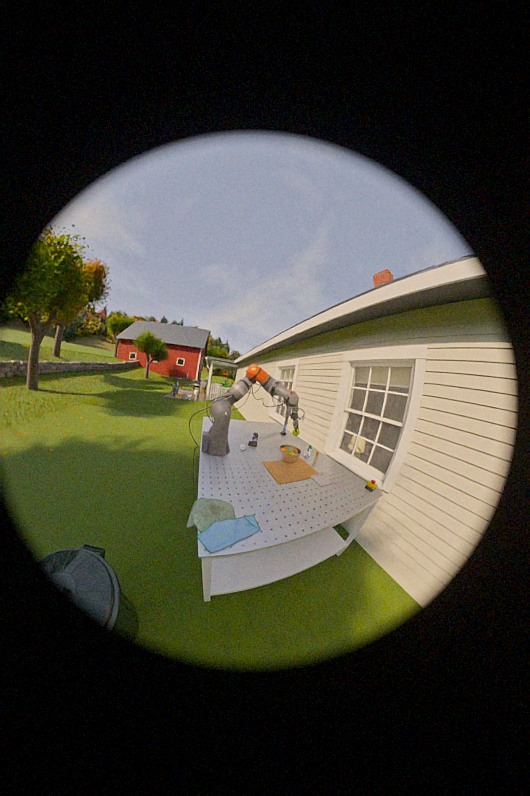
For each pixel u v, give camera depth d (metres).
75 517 0.612
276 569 0.657
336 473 1.054
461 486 0.346
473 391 0.369
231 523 0.510
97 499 0.924
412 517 0.604
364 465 1.279
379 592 0.406
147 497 1.262
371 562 0.705
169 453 2.298
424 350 0.716
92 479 1.116
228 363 8.393
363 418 1.407
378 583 0.484
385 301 0.871
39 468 0.724
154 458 2.025
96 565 0.233
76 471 1.074
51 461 0.936
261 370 1.160
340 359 1.711
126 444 2.123
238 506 0.640
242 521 0.537
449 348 0.524
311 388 2.265
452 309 0.435
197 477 1.882
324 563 0.809
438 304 0.534
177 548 0.830
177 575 0.606
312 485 0.882
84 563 0.204
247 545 0.429
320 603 0.466
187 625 0.287
